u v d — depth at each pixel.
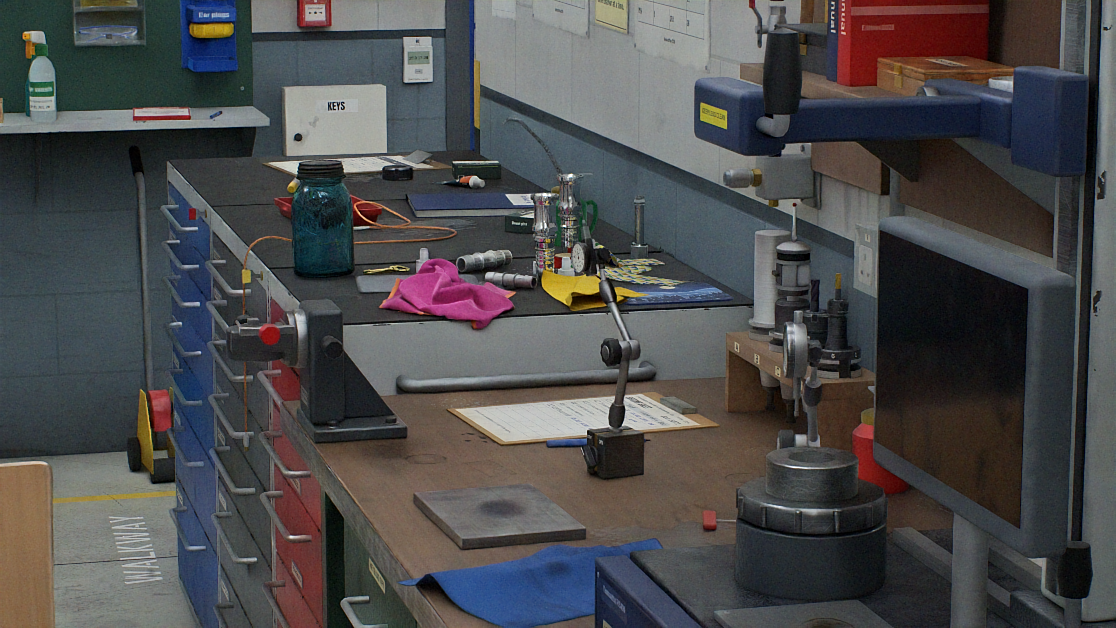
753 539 2.480
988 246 2.017
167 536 6.438
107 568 6.162
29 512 3.600
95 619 5.769
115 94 7.107
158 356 7.280
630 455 3.347
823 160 3.665
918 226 2.116
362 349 3.852
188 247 5.371
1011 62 3.050
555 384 3.881
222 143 7.221
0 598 3.639
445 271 4.034
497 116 5.641
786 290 3.558
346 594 3.396
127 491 6.869
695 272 4.271
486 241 4.583
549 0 5.158
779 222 3.925
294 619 4.204
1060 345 1.893
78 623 5.740
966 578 2.068
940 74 2.863
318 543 3.936
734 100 2.261
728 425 3.635
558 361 3.932
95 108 7.100
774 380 3.670
